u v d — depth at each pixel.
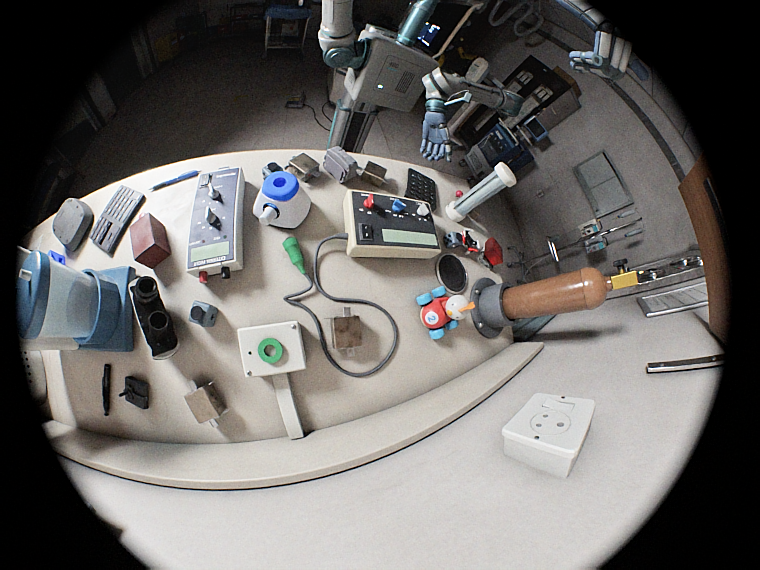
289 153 0.335
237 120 1.163
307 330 0.285
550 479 0.075
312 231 0.320
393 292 0.354
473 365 0.393
